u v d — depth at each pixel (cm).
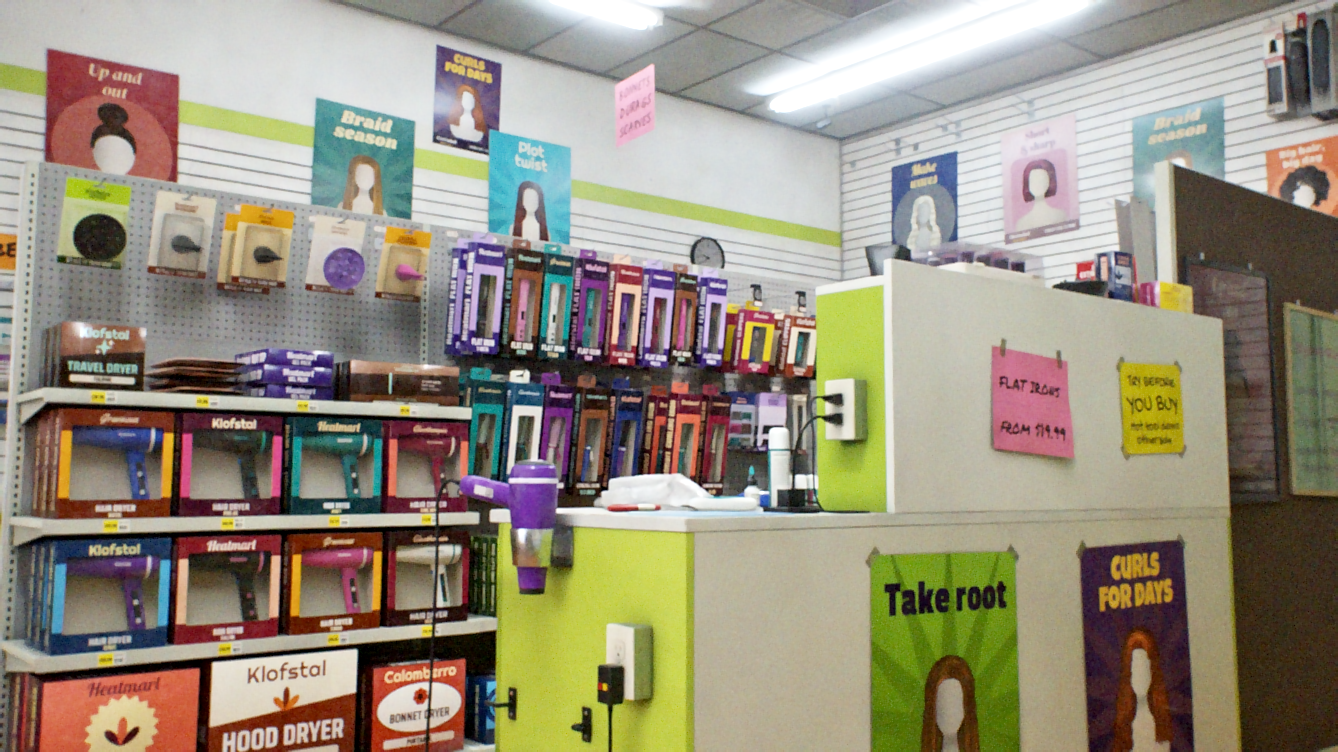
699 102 824.7
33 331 326.8
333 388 359.8
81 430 299.5
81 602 301.9
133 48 588.1
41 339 320.4
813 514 210.6
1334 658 368.4
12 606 319.1
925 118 851.3
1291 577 354.2
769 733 198.0
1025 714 243.3
